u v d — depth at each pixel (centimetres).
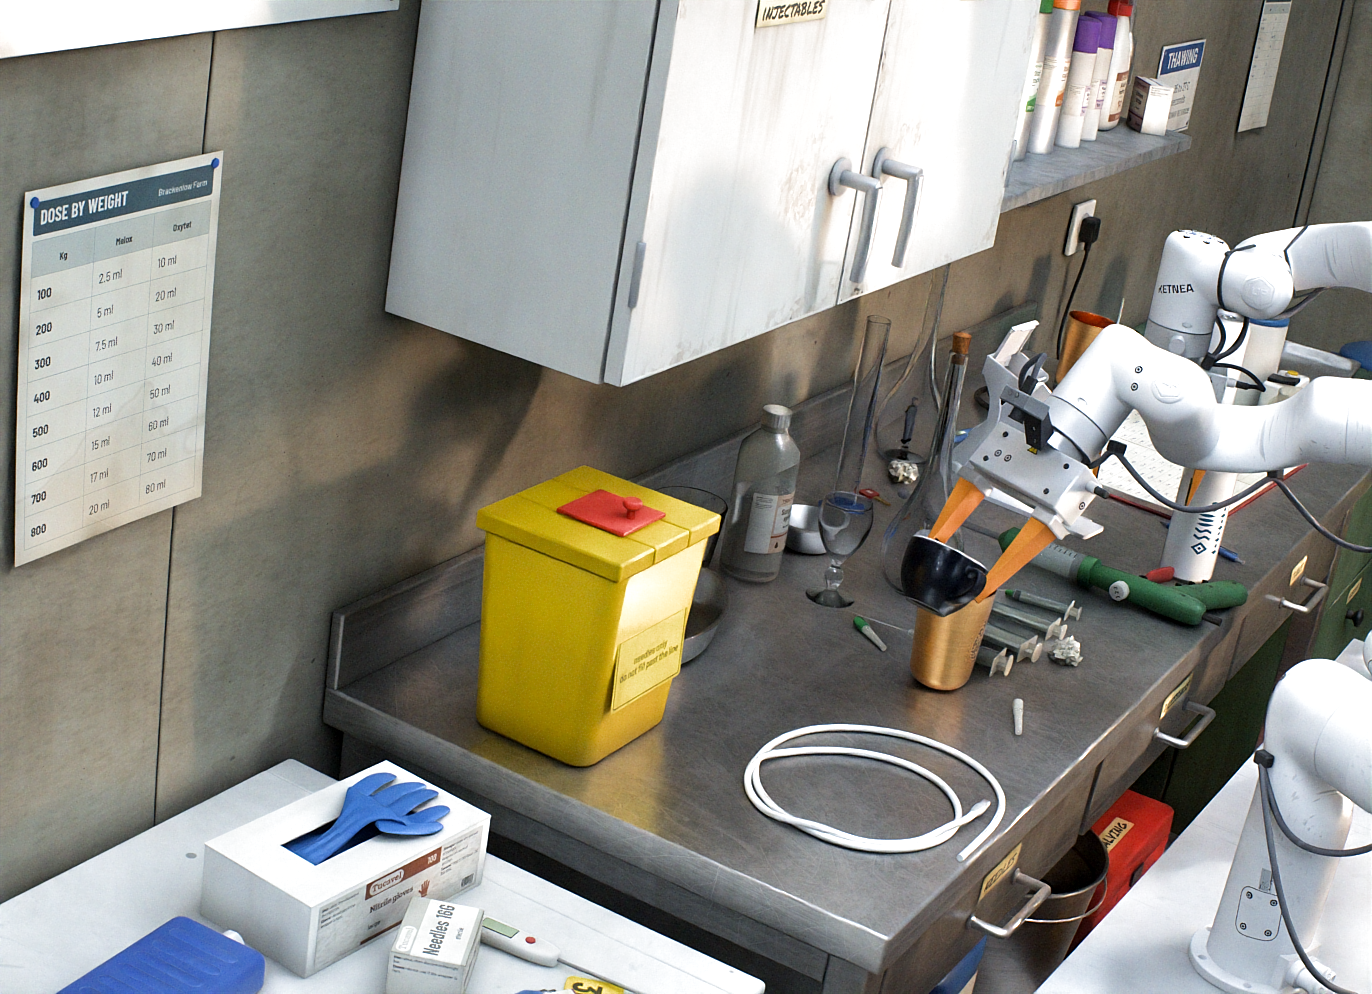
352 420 196.9
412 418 205.0
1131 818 322.3
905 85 213.9
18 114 150.1
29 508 163.1
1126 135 312.4
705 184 185.4
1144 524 277.6
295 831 177.6
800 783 201.5
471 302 189.8
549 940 180.4
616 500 200.5
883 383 296.2
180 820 189.3
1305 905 189.8
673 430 251.2
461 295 190.2
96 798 182.0
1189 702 256.1
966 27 222.4
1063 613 247.0
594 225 181.1
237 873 172.0
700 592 234.5
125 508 172.9
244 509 187.4
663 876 189.6
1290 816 187.3
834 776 203.7
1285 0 418.9
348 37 178.8
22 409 159.3
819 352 279.0
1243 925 192.1
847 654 229.1
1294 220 452.5
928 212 228.9
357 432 198.2
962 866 191.1
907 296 298.1
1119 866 308.3
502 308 188.2
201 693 190.3
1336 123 481.7
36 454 162.0
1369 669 190.3
